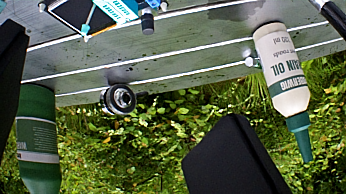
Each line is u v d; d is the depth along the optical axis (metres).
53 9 0.126
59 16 0.133
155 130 1.790
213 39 0.247
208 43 0.253
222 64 0.318
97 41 0.201
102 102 0.287
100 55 0.226
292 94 0.200
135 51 0.234
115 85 0.298
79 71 0.251
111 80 0.292
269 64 0.221
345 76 1.960
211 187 0.060
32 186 0.179
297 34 0.282
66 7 0.128
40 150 0.213
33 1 0.131
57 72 0.239
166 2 0.157
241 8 0.205
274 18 0.233
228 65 0.329
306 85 0.207
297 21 0.250
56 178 0.214
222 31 0.235
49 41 0.184
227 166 0.059
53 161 0.224
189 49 0.259
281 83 0.207
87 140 1.317
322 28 0.283
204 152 0.070
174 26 0.208
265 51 0.228
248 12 0.213
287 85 0.204
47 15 0.149
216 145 0.067
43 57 0.201
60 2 0.123
